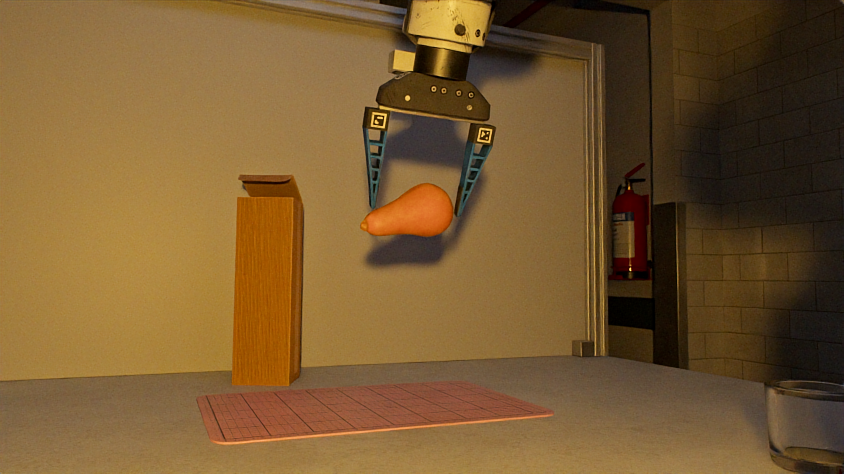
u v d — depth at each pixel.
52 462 0.615
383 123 0.709
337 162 1.335
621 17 3.100
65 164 1.140
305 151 1.310
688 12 2.502
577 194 1.566
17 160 1.111
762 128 2.339
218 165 1.242
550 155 1.542
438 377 1.167
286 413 0.836
